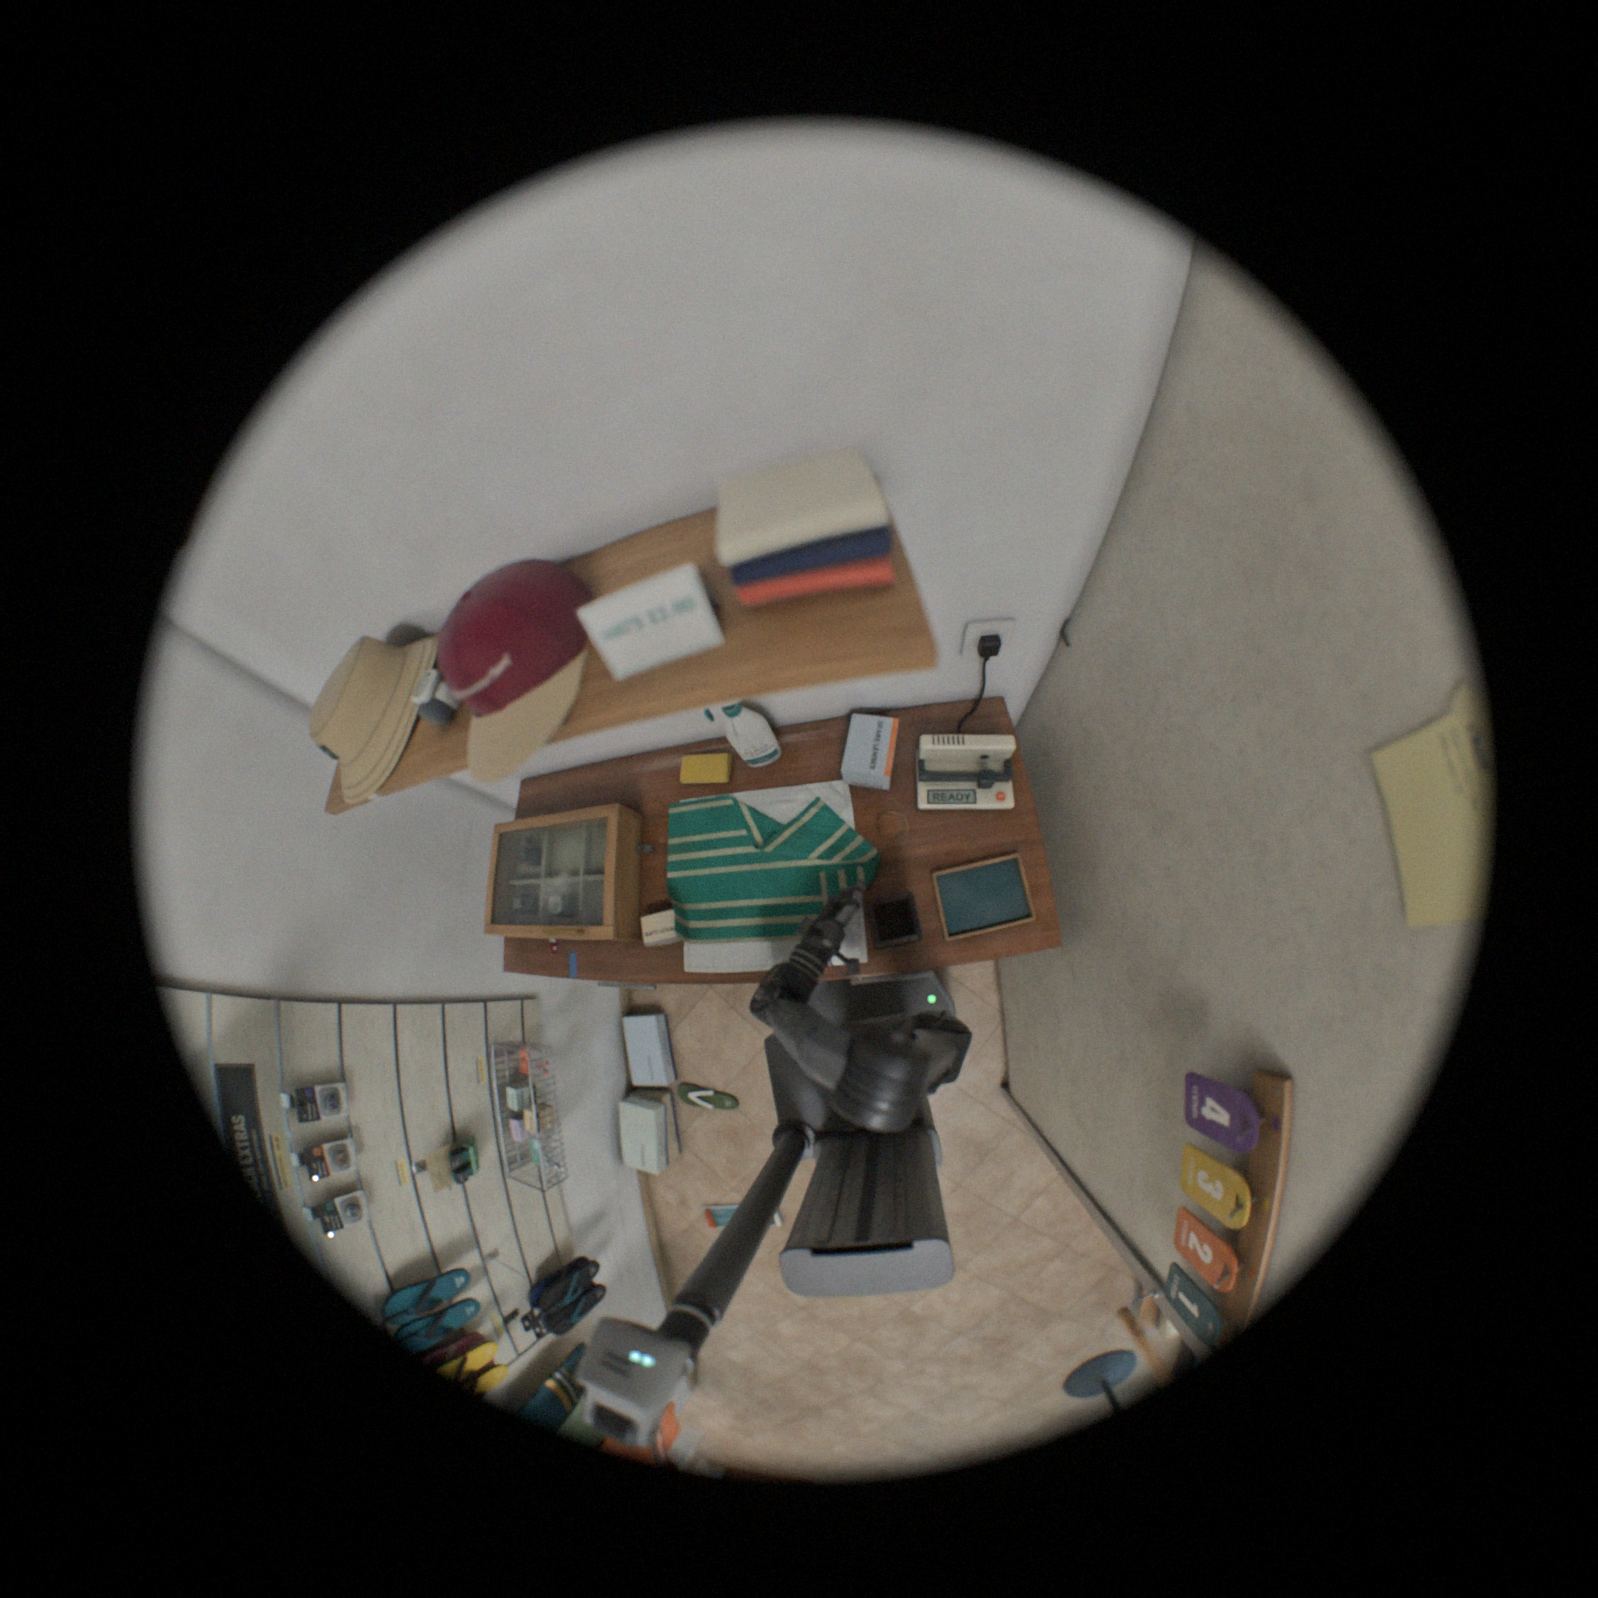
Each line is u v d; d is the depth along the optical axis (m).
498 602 0.271
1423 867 0.088
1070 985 0.739
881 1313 0.950
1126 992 0.519
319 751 0.530
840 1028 0.423
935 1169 0.456
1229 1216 0.155
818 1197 0.416
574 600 0.333
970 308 0.191
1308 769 0.199
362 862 0.626
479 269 0.096
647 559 0.381
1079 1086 0.654
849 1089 0.351
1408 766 0.101
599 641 0.296
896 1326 0.907
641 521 0.396
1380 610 0.101
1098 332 0.183
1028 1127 0.920
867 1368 0.809
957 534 0.448
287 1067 0.306
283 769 0.439
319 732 0.302
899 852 0.752
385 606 0.384
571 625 0.330
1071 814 0.711
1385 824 0.123
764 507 0.263
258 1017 0.284
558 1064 1.116
